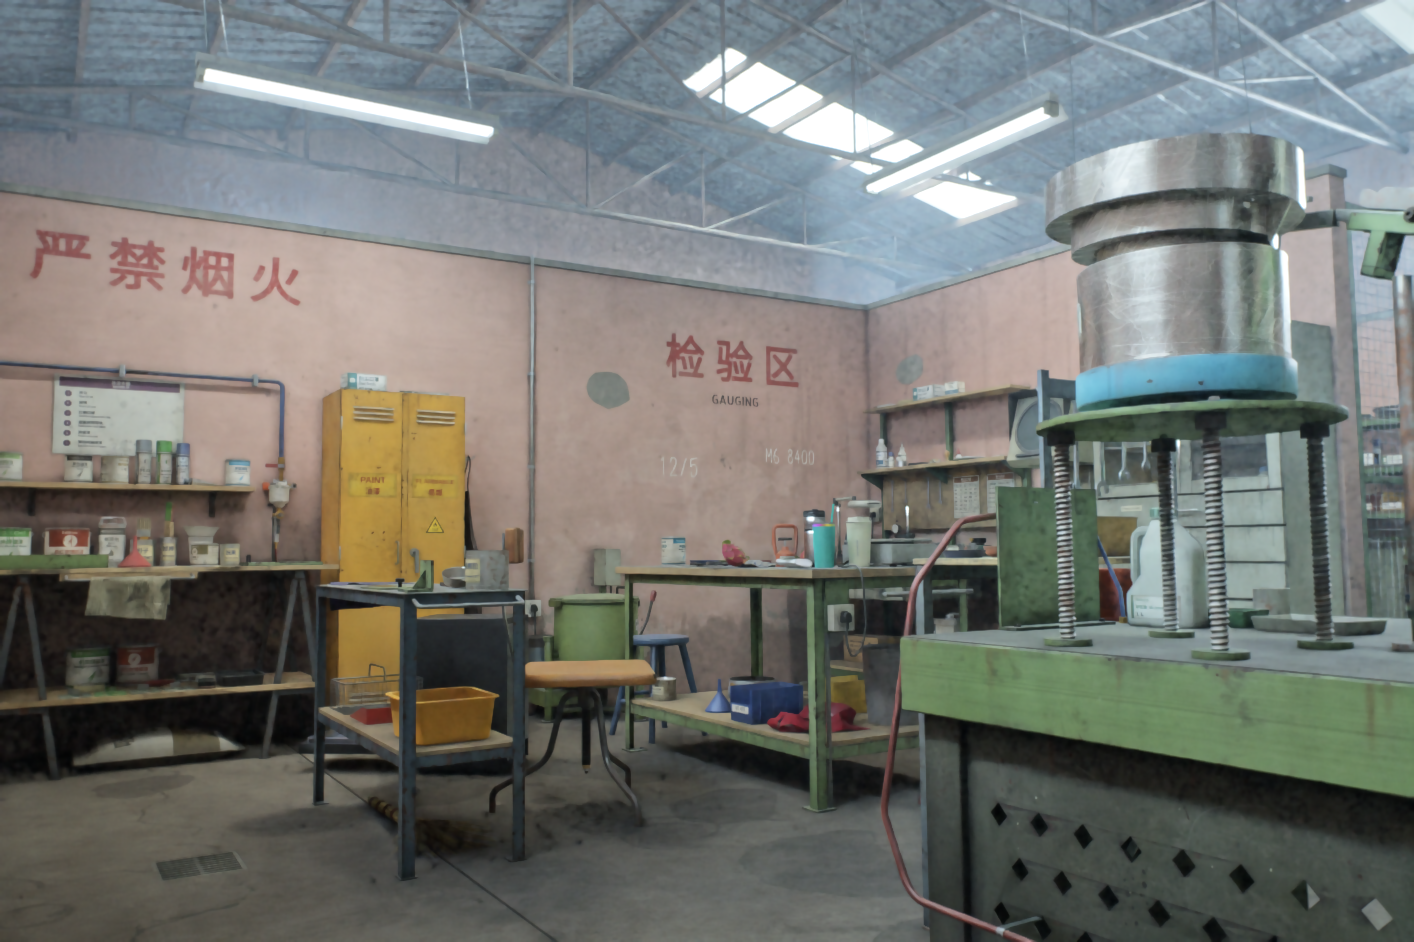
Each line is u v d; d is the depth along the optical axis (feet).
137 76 33.429
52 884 9.224
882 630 22.606
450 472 17.008
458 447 17.103
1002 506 6.241
